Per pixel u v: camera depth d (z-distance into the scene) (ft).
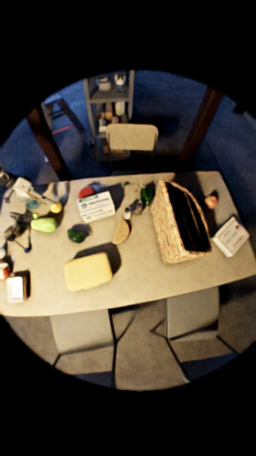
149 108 8.127
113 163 6.198
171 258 2.074
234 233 2.565
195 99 9.371
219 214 2.857
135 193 2.851
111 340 2.688
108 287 2.197
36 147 6.258
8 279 1.926
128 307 4.267
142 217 2.676
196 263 2.454
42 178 5.633
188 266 2.424
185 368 1.894
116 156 5.933
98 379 1.736
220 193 3.057
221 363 1.883
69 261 2.063
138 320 4.157
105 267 2.067
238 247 2.471
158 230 2.420
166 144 6.960
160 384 3.481
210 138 7.569
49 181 5.605
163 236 2.233
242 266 2.504
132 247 2.456
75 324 2.702
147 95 8.815
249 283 4.828
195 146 3.944
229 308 4.470
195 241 2.210
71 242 2.392
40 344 3.592
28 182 1.876
